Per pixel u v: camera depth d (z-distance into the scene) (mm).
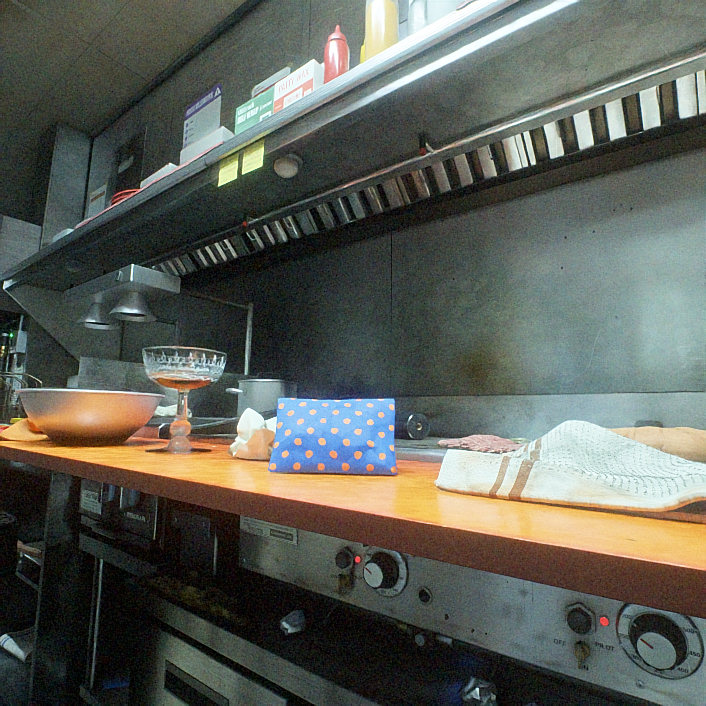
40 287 2443
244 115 1178
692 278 1053
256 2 1814
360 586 668
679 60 811
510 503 304
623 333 1128
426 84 840
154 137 2236
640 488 301
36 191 2676
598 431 417
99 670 1165
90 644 1162
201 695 733
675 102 1022
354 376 1636
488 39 744
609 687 464
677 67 821
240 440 582
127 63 2184
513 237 1338
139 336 2659
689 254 1062
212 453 650
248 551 823
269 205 1459
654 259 1106
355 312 1672
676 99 1015
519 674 583
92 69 2223
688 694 425
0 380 2040
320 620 732
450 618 578
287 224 1766
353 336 1663
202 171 1242
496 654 571
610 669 466
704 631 424
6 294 2354
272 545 788
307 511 297
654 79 880
